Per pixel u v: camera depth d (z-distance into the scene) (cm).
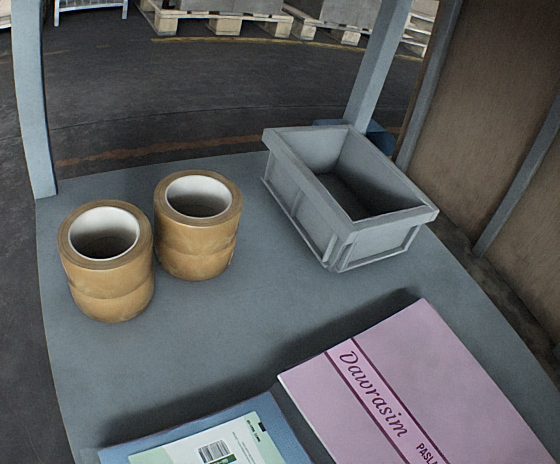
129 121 108.1
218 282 48.4
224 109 124.8
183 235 41.9
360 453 33.7
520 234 67.4
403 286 55.0
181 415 34.8
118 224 41.9
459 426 37.4
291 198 58.6
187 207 50.5
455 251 77.2
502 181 68.6
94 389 34.0
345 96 158.0
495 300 68.8
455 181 80.7
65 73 126.5
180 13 171.0
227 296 47.1
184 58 154.6
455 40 67.4
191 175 47.3
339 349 42.8
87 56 141.9
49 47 146.1
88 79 125.1
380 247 55.6
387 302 52.0
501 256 73.4
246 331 44.1
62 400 31.9
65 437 44.2
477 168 73.8
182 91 129.3
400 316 48.3
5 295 57.7
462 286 57.8
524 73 55.8
